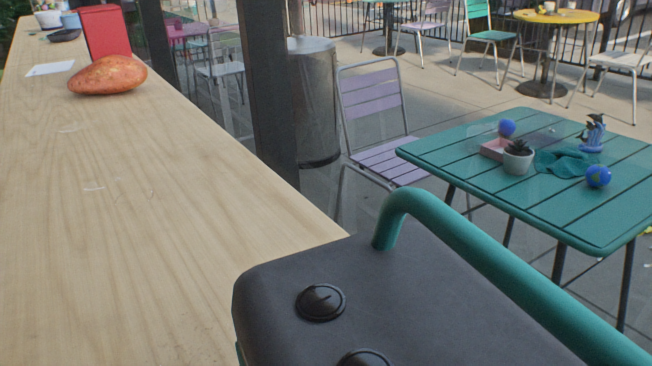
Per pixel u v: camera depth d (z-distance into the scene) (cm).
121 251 47.6
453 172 128.4
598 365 10.6
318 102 275.8
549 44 391.9
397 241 22.1
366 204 250.9
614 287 180.9
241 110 410.8
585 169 123.6
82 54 152.8
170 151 71.4
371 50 611.7
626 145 138.2
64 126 85.5
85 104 98.0
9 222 54.2
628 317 166.2
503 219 230.0
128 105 95.3
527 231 219.4
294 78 266.2
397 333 16.9
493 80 454.3
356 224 233.6
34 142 78.7
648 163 126.7
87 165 68.3
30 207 57.4
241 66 377.0
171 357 34.6
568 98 393.5
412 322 17.3
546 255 202.1
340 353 16.2
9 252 48.5
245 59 113.0
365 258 21.1
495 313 17.5
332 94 282.1
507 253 13.8
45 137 80.6
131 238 49.8
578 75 456.3
